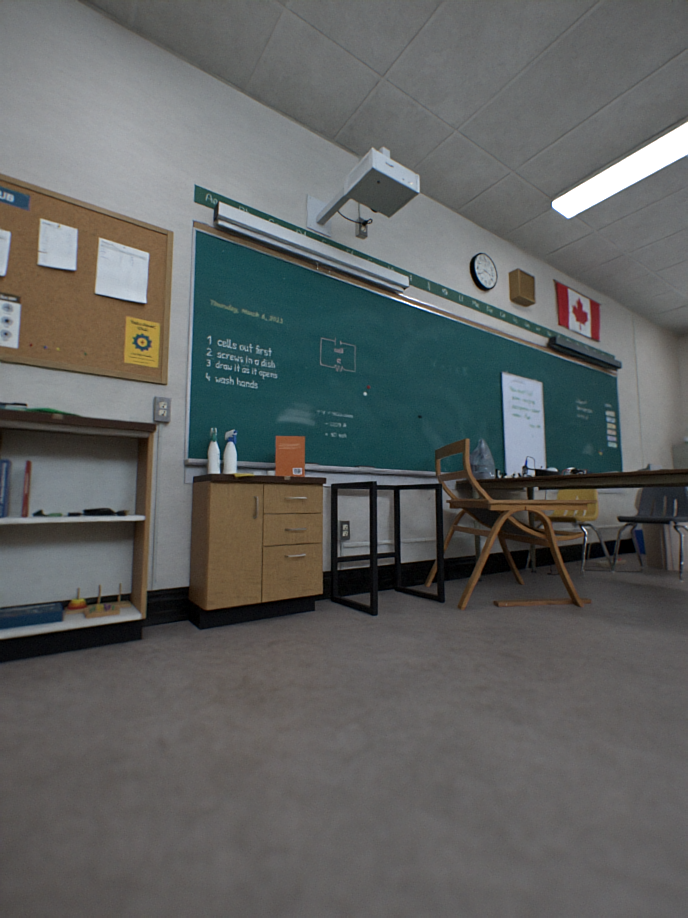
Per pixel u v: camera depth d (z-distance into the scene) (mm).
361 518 2773
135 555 1939
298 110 2649
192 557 2105
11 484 1767
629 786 876
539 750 1003
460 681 1388
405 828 764
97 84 2084
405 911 609
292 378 2553
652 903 621
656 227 3779
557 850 715
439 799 838
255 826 769
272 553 2092
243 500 2030
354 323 2854
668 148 2836
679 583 3043
